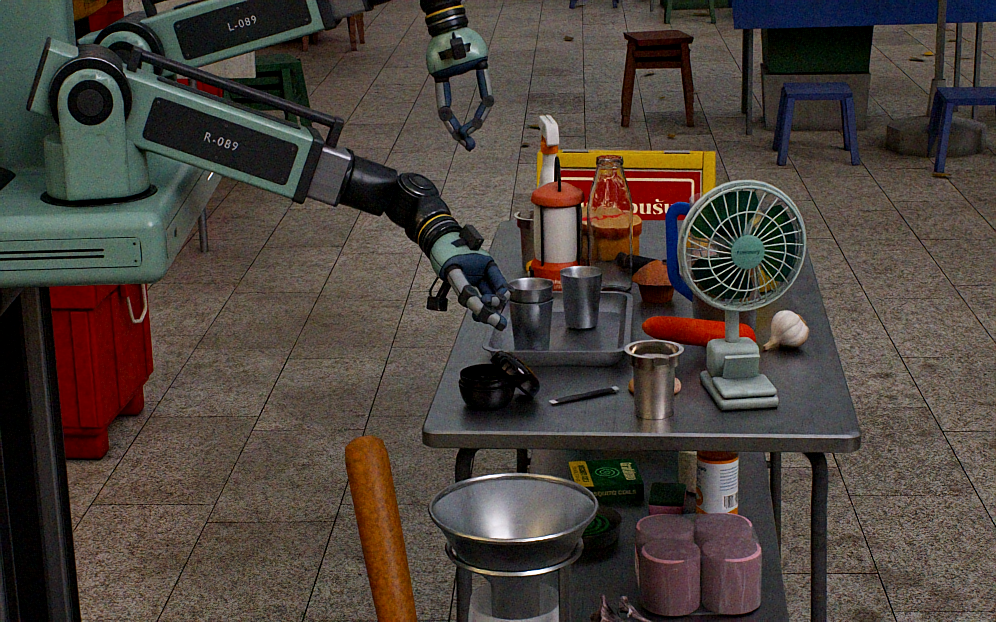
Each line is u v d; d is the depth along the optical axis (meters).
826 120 8.344
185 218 2.357
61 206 2.226
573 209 2.999
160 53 2.519
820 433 2.370
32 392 2.685
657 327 2.627
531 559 1.483
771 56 8.277
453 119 2.543
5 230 2.172
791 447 2.372
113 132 2.191
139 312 4.717
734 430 2.388
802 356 2.683
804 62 8.278
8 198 2.277
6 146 2.405
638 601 2.952
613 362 2.652
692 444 2.384
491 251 3.326
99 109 2.178
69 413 4.413
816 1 8.012
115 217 2.178
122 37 2.491
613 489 3.352
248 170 2.283
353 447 1.158
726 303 2.491
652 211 4.142
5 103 2.388
